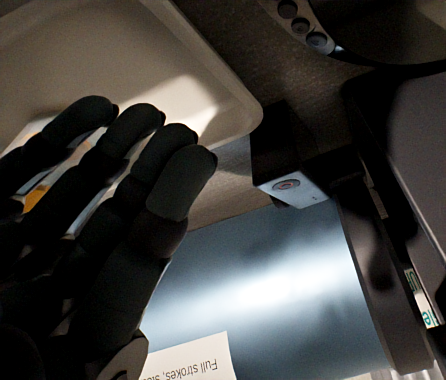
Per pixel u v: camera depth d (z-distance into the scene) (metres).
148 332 0.154
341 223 0.162
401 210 0.173
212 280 0.163
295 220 0.178
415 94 0.113
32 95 0.092
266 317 0.142
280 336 0.137
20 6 0.053
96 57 0.086
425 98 0.109
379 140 0.103
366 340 0.131
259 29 0.097
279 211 0.194
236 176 0.196
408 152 0.095
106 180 0.066
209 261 0.174
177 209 0.053
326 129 0.171
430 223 0.077
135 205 0.060
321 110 0.151
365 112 0.115
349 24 0.072
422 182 0.086
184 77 0.103
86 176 0.064
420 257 0.152
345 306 0.136
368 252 0.143
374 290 0.133
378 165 0.201
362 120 0.154
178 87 0.106
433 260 0.149
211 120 0.119
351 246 0.148
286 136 0.114
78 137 0.068
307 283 0.145
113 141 0.068
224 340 0.142
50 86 0.091
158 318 0.157
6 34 0.072
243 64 0.108
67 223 0.060
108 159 0.066
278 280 0.150
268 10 0.067
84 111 0.067
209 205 0.232
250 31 0.096
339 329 0.133
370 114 0.113
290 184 0.110
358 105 0.119
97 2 0.073
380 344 0.130
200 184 0.058
